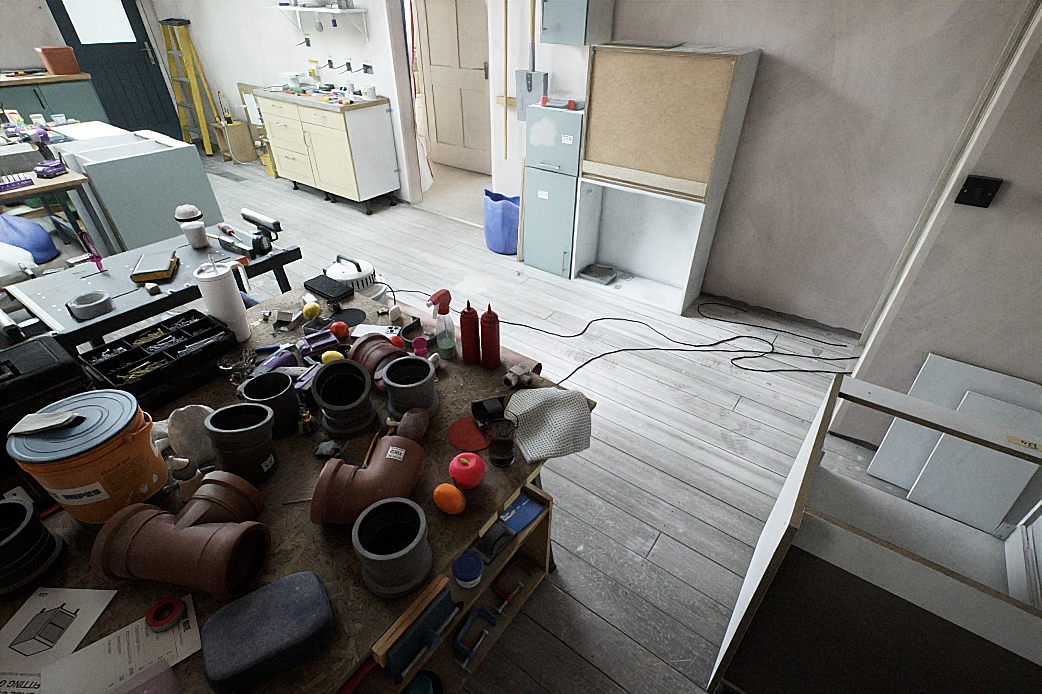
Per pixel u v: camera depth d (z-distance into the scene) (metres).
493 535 1.402
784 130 2.709
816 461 1.078
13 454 0.917
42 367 1.167
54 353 1.207
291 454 1.231
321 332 1.574
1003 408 1.836
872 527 1.316
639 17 2.876
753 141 2.819
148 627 0.893
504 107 3.561
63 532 1.061
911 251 2.579
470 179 5.448
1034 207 1.610
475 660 1.520
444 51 5.173
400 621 0.910
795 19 2.477
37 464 0.911
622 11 2.915
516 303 3.322
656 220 3.322
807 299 3.034
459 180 5.419
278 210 4.676
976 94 2.238
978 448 1.898
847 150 2.589
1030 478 1.837
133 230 3.047
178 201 3.187
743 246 3.112
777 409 2.494
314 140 4.413
